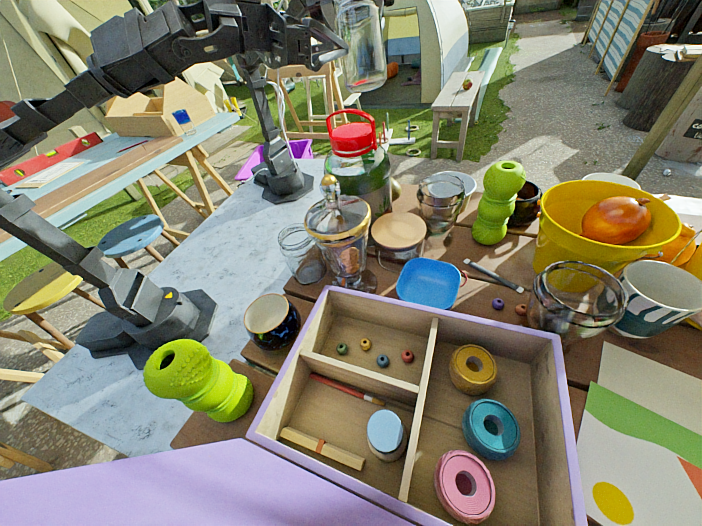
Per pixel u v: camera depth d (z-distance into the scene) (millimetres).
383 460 308
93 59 295
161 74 312
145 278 571
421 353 401
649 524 259
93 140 1361
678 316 306
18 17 2181
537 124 2425
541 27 5122
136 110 1459
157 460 182
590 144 2070
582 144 2087
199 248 843
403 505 233
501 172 423
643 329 340
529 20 5758
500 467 300
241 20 305
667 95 1907
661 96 1930
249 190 1057
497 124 2542
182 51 298
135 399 532
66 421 522
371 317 431
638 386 337
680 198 831
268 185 1043
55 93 2472
